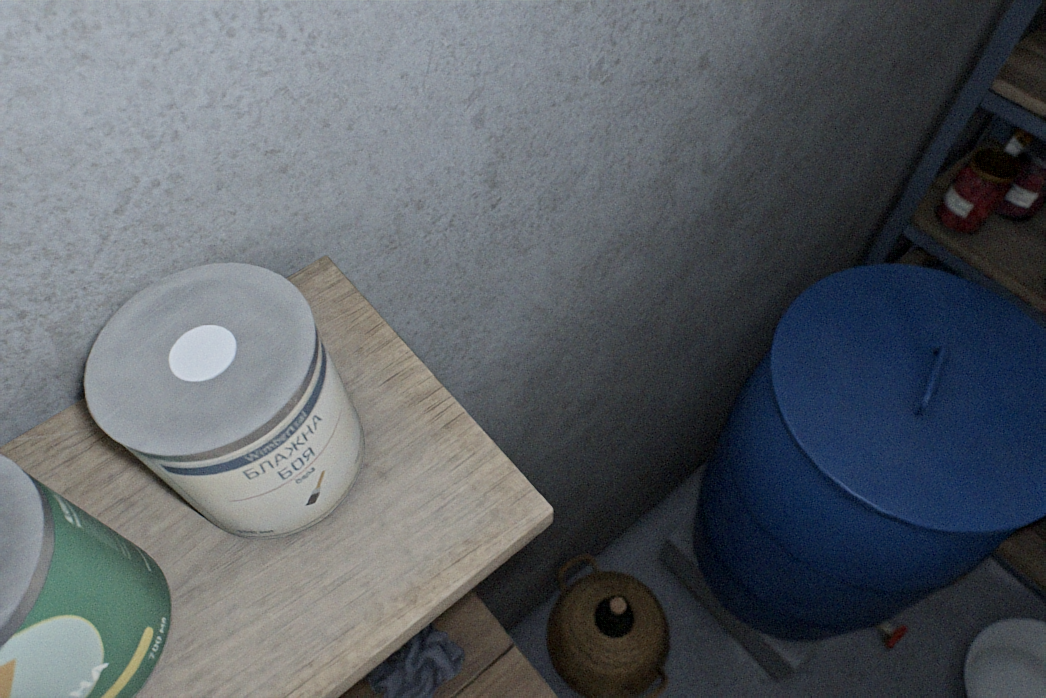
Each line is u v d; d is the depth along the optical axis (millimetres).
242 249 468
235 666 357
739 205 965
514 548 397
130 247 414
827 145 1031
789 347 1129
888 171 1320
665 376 1254
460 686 962
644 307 983
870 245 1614
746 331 1406
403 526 394
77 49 329
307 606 372
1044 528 1833
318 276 485
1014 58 1216
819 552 1162
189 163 403
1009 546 1811
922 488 1003
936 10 964
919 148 1354
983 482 1006
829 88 904
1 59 313
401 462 413
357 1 405
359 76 439
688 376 1348
